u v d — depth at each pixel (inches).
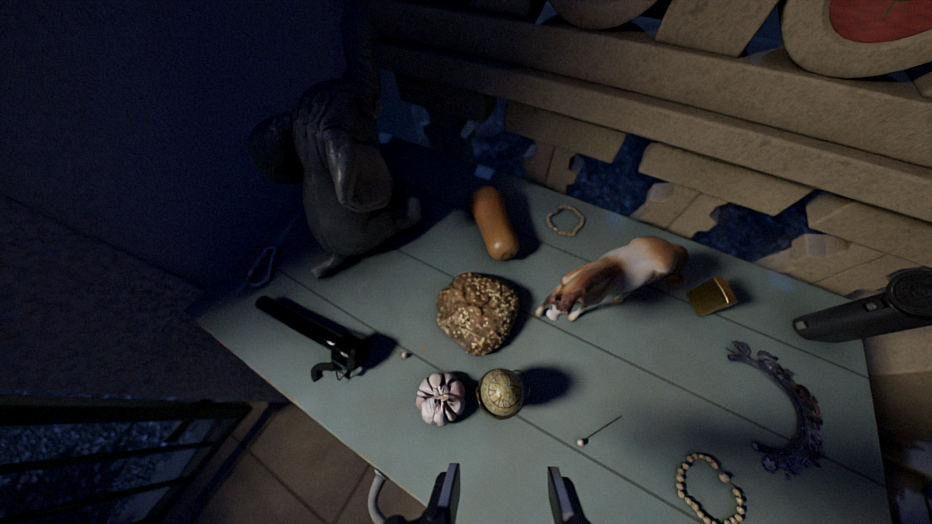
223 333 14.65
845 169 11.18
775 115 11.62
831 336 12.62
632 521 10.23
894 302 10.02
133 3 10.92
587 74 14.10
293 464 28.22
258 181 18.76
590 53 13.30
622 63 12.97
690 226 19.04
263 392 26.89
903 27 8.64
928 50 8.63
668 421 11.92
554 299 8.91
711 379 12.74
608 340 13.88
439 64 16.89
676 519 10.20
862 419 11.61
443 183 20.09
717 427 11.72
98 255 12.83
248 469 28.04
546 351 13.71
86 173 11.76
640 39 12.27
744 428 11.65
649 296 15.04
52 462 15.61
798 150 11.51
